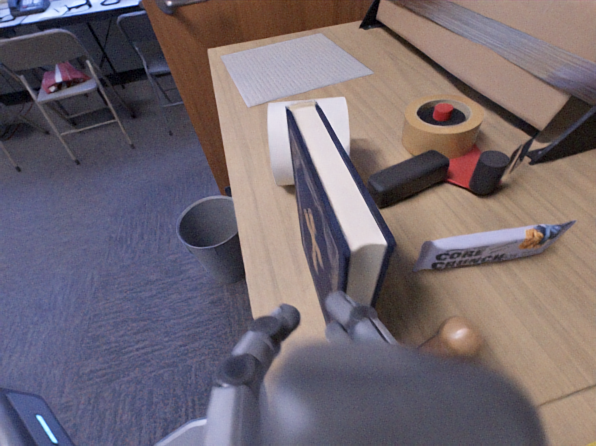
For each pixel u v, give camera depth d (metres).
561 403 0.248
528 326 0.290
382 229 0.145
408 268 0.341
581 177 0.411
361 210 0.158
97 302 1.358
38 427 0.298
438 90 0.593
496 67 0.478
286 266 0.356
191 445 0.785
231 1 0.935
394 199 0.394
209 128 1.212
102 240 1.599
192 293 1.348
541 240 0.301
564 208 0.379
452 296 0.316
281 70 0.703
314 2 1.028
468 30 0.518
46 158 2.155
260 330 0.139
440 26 0.588
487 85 0.495
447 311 0.306
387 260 0.150
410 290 0.324
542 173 0.422
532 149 0.457
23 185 1.969
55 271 1.491
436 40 0.599
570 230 0.357
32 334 1.282
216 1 0.921
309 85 0.651
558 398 0.253
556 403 0.249
